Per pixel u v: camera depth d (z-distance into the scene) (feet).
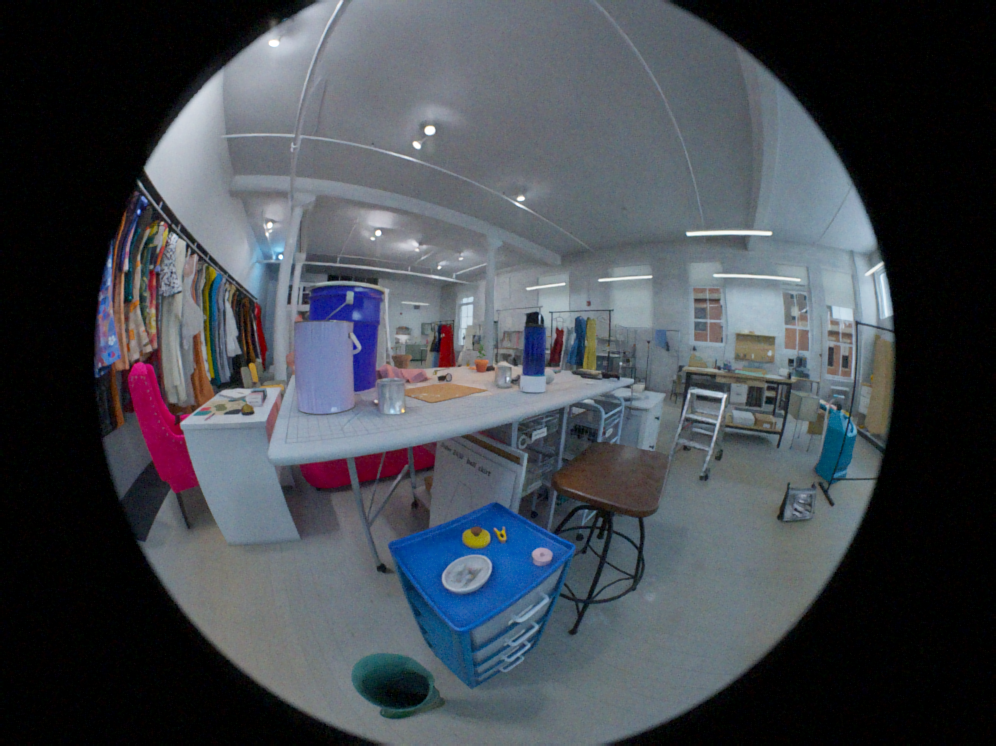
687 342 16.981
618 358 22.093
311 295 2.229
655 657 0.909
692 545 2.839
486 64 4.186
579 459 2.723
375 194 12.651
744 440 6.798
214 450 1.926
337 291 2.225
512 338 32.410
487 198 15.024
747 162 4.650
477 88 5.484
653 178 9.693
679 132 4.958
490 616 0.828
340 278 32.881
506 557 1.364
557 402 2.594
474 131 8.270
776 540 1.622
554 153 9.639
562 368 14.365
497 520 1.798
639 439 4.266
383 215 16.535
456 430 1.731
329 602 1.792
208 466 1.785
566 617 2.072
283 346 10.505
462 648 0.726
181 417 2.295
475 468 2.799
